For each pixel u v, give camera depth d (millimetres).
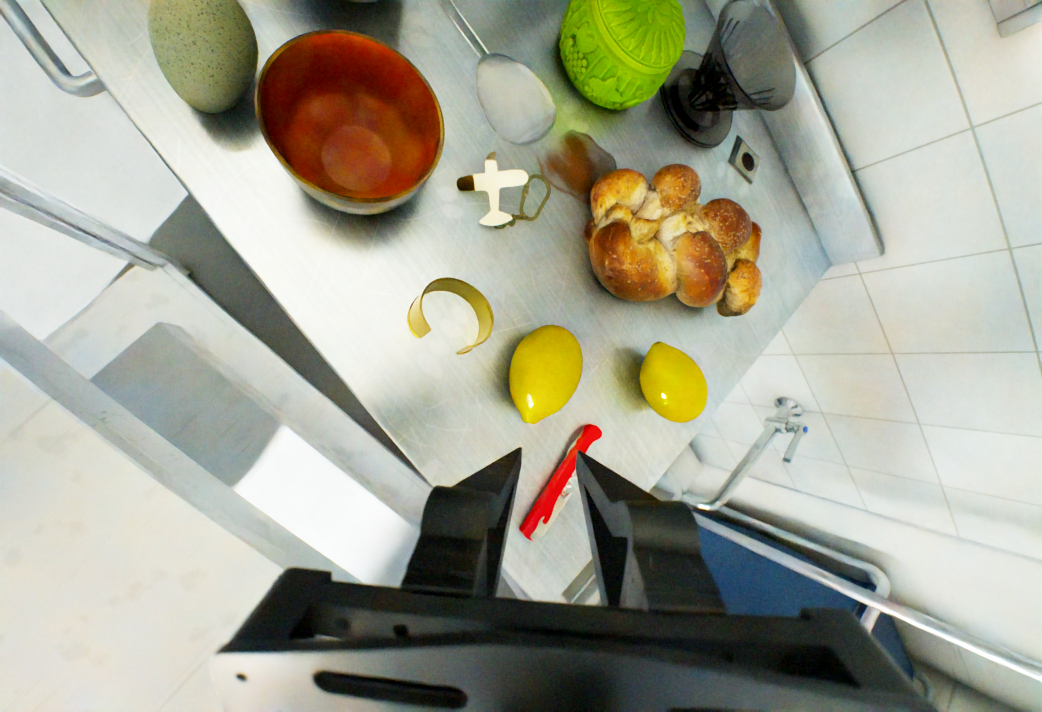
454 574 95
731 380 439
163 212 930
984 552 634
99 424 207
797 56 417
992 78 327
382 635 87
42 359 215
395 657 69
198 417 749
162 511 209
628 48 308
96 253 875
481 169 327
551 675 66
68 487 193
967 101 349
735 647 80
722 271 336
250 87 261
